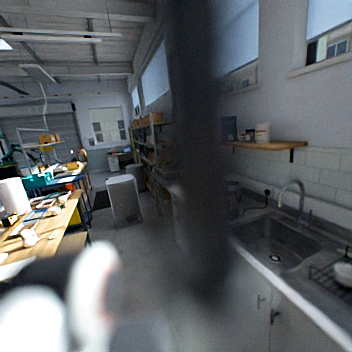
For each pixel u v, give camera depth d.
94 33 2.676
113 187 3.035
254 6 1.437
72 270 0.174
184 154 0.061
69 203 2.124
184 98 0.056
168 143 0.063
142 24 0.054
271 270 0.915
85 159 7.952
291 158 1.298
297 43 1.152
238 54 0.054
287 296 0.784
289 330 0.845
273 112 1.380
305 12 1.120
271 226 1.399
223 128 0.058
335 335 0.627
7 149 7.012
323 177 1.127
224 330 0.078
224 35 0.051
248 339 0.085
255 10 1.436
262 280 0.958
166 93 0.057
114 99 7.879
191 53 0.052
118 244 2.810
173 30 0.051
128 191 3.150
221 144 0.059
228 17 0.050
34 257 0.196
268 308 0.957
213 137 0.058
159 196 4.169
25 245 1.311
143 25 0.053
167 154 0.064
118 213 3.168
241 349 0.084
